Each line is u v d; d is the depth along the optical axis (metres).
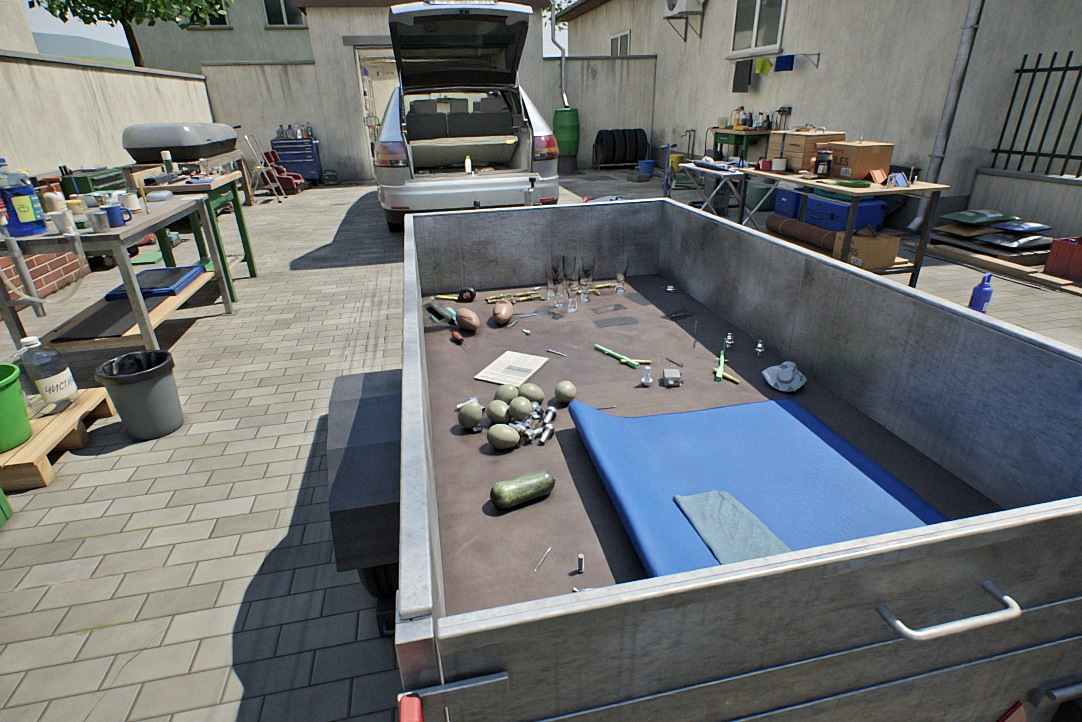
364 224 6.438
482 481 1.228
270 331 3.448
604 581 0.965
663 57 10.070
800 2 6.507
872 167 3.402
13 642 1.464
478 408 1.395
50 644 1.455
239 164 7.614
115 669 1.386
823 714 0.682
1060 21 4.667
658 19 10.099
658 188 8.351
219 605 1.557
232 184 4.241
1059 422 0.989
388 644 1.431
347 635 1.458
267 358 3.078
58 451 2.286
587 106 10.448
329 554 1.723
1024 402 1.045
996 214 4.580
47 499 2.003
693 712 0.624
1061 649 0.732
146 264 5.023
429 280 2.421
